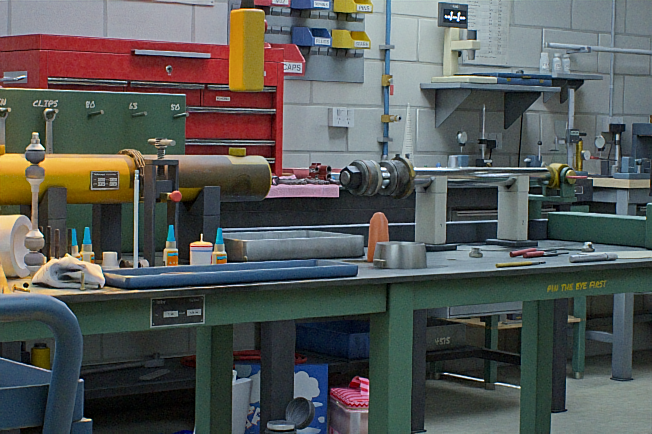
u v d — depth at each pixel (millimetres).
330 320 6595
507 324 6627
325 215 5277
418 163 6869
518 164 7252
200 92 5657
